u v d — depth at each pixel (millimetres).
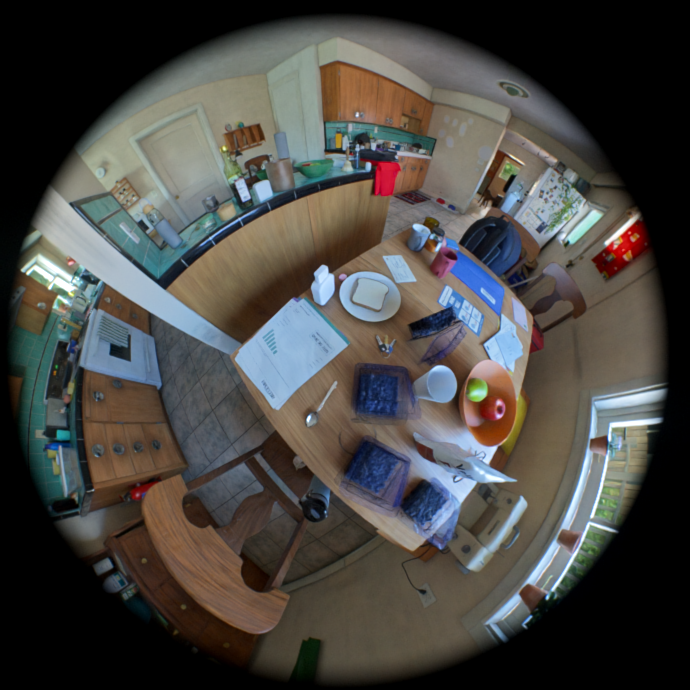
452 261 433
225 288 658
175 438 940
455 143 1115
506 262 499
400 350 427
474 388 301
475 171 1321
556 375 460
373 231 1159
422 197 2354
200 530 153
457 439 336
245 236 543
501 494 306
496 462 500
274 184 480
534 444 393
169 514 126
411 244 554
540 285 959
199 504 725
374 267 533
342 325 455
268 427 1032
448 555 302
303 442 353
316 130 973
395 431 357
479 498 389
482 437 287
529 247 446
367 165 619
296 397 391
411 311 469
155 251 406
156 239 1244
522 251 1237
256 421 1046
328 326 451
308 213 667
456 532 317
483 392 298
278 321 461
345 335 444
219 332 797
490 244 491
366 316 447
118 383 572
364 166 682
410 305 476
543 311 578
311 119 835
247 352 430
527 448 421
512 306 487
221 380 1148
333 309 473
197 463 892
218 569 100
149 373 965
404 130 1197
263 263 728
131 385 714
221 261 544
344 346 430
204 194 1396
